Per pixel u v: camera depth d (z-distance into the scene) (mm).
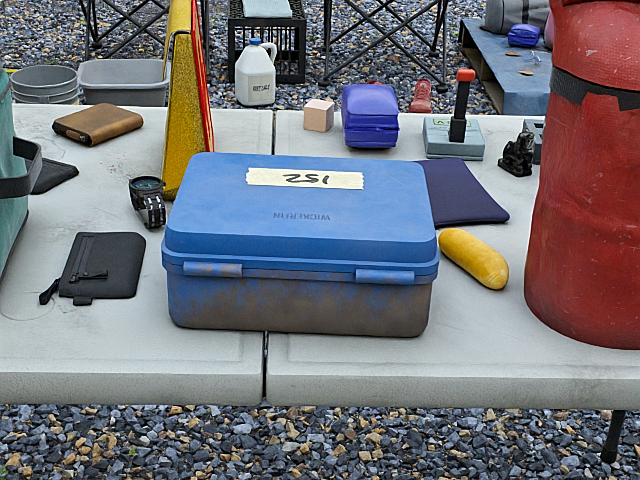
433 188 1304
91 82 3619
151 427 1967
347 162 1094
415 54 4352
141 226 1200
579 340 1005
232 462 1872
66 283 1047
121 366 935
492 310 1054
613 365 971
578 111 912
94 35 4188
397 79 4032
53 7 4495
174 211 969
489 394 954
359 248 934
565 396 959
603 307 969
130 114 1485
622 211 914
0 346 958
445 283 1102
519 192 1334
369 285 955
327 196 1011
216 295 966
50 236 1168
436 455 1912
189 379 933
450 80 4046
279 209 979
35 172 1043
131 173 1342
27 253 1128
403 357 967
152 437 1937
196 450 1901
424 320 983
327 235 935
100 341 972
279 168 1071
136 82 3676
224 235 933
